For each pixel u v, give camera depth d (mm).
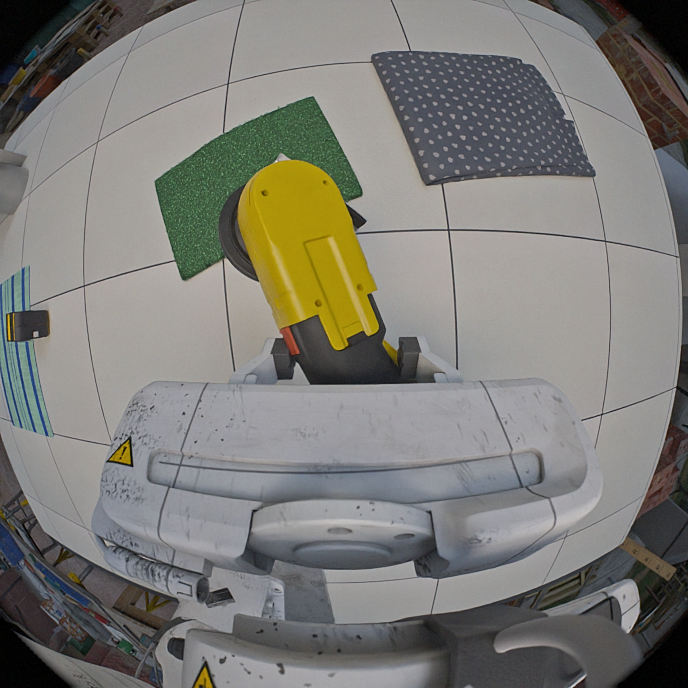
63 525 436
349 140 300
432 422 106
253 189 133
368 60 277
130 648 646
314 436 103
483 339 328
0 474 1621
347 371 150
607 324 316
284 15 261
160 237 324
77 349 352
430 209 309
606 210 291
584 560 385
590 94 253
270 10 257
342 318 154
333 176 300
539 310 319
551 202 297
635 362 321
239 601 304
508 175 291
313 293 145
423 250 316
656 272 296
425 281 321
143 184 313
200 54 276
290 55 278
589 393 331
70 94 274
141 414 109
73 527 430
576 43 222
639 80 236
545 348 326
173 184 305
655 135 395
